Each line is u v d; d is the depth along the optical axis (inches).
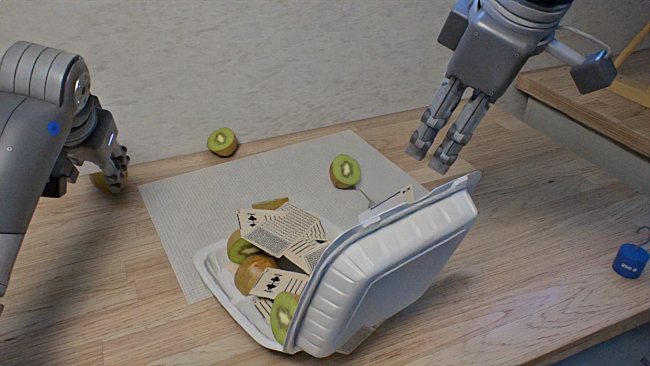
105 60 30.23
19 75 17.69
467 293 24.63
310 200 31.06
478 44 15.05
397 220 15.64
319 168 34.17
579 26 44.86
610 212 30.15
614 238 28.14
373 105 40.26
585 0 43.46
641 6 46.73
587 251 27.22
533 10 13.99
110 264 26.26
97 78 30.60
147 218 29.52
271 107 36.58
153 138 34.16
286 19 33.45
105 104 31.63
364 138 37.74
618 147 37.96
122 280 25.29
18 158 16.64
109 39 29.69
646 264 26.39
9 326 22.84
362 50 37.11
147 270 25.89
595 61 14.63
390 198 15.47
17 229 16.50
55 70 17.91
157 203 30.75
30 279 25.33
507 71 15.15
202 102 34.20
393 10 36.36
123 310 23.65
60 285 24.99
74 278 25.40
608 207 30.57
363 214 15.17
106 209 30.24
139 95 32.20
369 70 38.30
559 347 22.09
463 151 36.17
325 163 34.71
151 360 21.35
